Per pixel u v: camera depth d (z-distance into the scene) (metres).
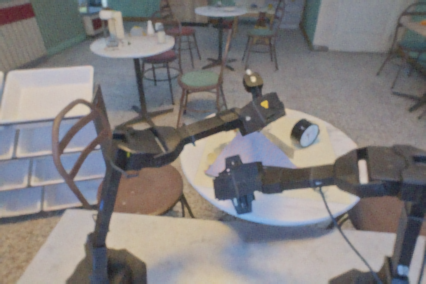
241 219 1.666
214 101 2.981
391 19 4.042
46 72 1.438
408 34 4.008
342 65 3.896
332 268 0.727
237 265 0.737
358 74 3.607
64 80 1.498
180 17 5.868
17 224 1.646
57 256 0.763
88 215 0.882
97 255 0.570
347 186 0.432
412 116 2.681
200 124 0.575
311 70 3.738
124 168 0.502
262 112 0.604
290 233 0.820
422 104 2.887
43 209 1.627
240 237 0.810
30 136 1.522
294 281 0.700
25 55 3.731
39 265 0.742
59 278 0.712
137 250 0.777
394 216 1.111
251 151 0.889
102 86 3.342
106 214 0.544
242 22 6.117
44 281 0.706
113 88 3.289
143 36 2.422
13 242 1.545
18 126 1.353
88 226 0.846
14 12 3.508
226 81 3.436
